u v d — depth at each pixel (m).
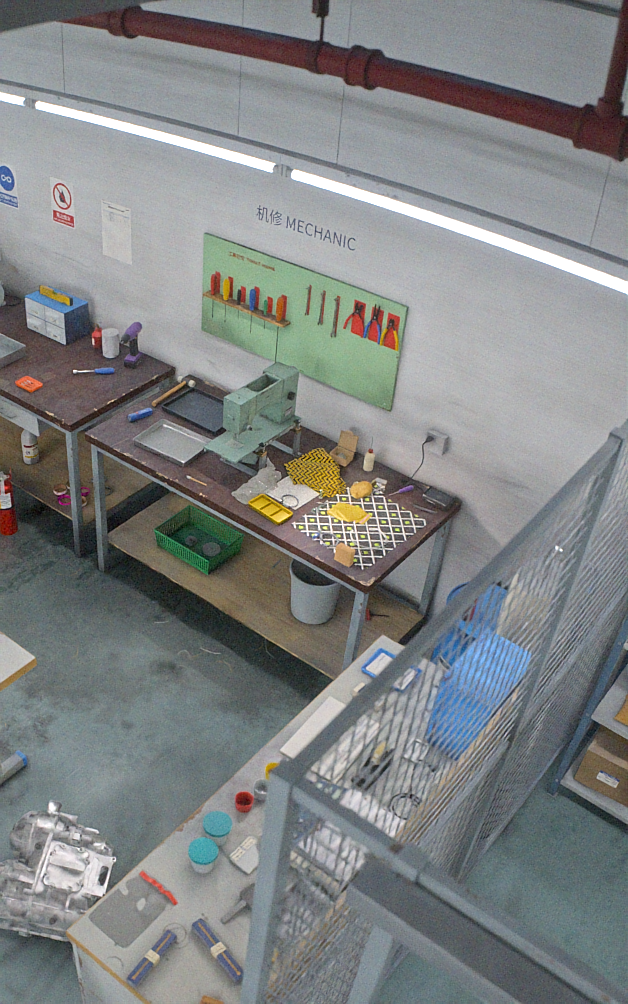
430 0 3.077
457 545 4.370
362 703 1.574
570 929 3.665
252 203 4.109
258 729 4.385
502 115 1.593
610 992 1.213
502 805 3.576
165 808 4.073
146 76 4.093
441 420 4.064
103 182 4.634
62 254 5.131
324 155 3.734
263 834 1.581
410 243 3.699
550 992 1.237
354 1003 1.686
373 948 1.537
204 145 3.127
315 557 3.919
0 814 4.036
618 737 3.949
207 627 4.845
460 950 1.285
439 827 2.700
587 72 2.869
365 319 4.028
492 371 3.765
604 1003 1.219
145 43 3.991
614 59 1.415
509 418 3.827
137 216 4.610
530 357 3.614
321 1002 2.935
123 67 4.147
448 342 3.832
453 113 3.272
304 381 4.472
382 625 4.584
